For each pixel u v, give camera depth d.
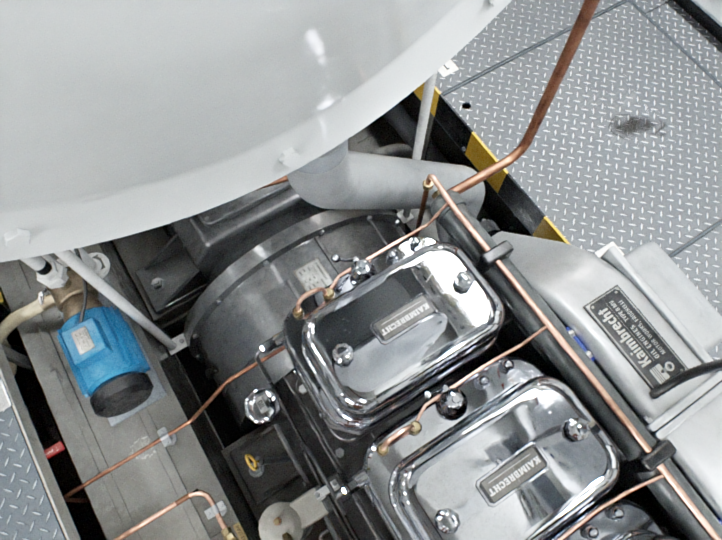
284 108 0.390
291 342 0.897
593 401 0.821
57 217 0.378
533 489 0.732
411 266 0.850
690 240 1.457
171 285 1.755
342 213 1.528
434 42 0.453
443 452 0.749
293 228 1.476
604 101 1.616
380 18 0.352
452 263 0.852
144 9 0.236
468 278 0.821
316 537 1.513
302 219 1.578
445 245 0.867
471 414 0.845
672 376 0.861
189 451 1.395
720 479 0.806
